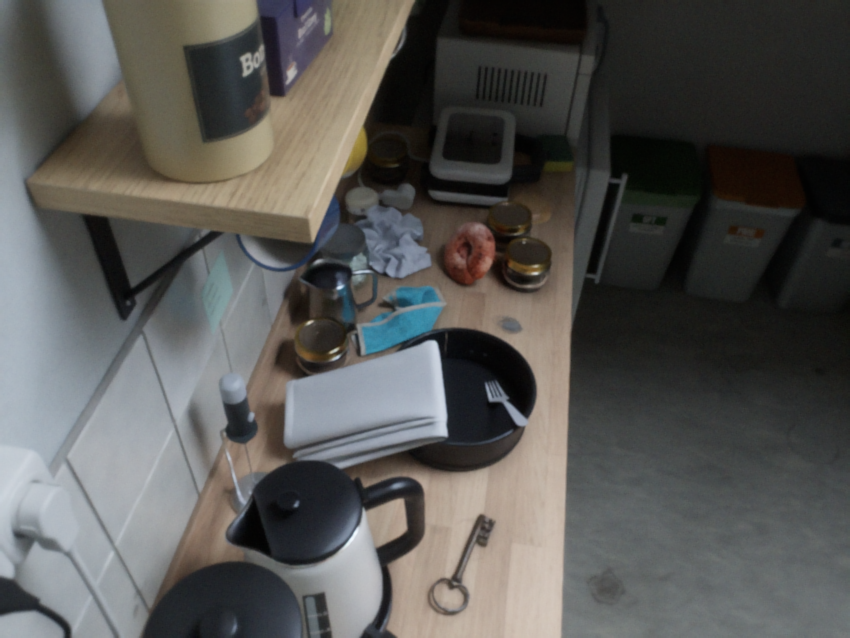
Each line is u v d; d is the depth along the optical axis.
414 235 1.372
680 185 2.334
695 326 2.545
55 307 0.598
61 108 0.569
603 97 1.932
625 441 2.198
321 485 0.767
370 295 1.290
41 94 0.544
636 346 2.469
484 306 1.281
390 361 0.997
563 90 1.588
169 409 0.823
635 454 2.167
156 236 0.755
